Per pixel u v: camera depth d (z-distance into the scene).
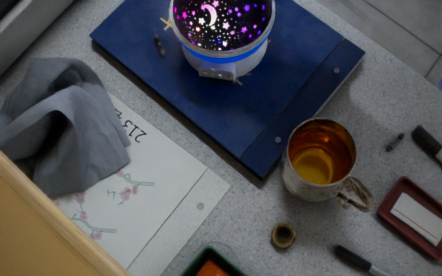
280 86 0.689
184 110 0.684
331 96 0.696
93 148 0.675
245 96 0.687
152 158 0.685
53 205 0.187
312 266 0.638
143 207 0.666
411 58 1.708
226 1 0.585
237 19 0.593
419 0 1.776
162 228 0.657
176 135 0.695
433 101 0.699
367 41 0.730
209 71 0.680
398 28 1.743
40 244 0.160
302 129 0.613
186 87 0.694
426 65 1.699
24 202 0.174
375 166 0.674
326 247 0.645
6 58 0.708
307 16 0.721
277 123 0.674
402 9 1.766
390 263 0.636
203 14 0.592
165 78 0.699
